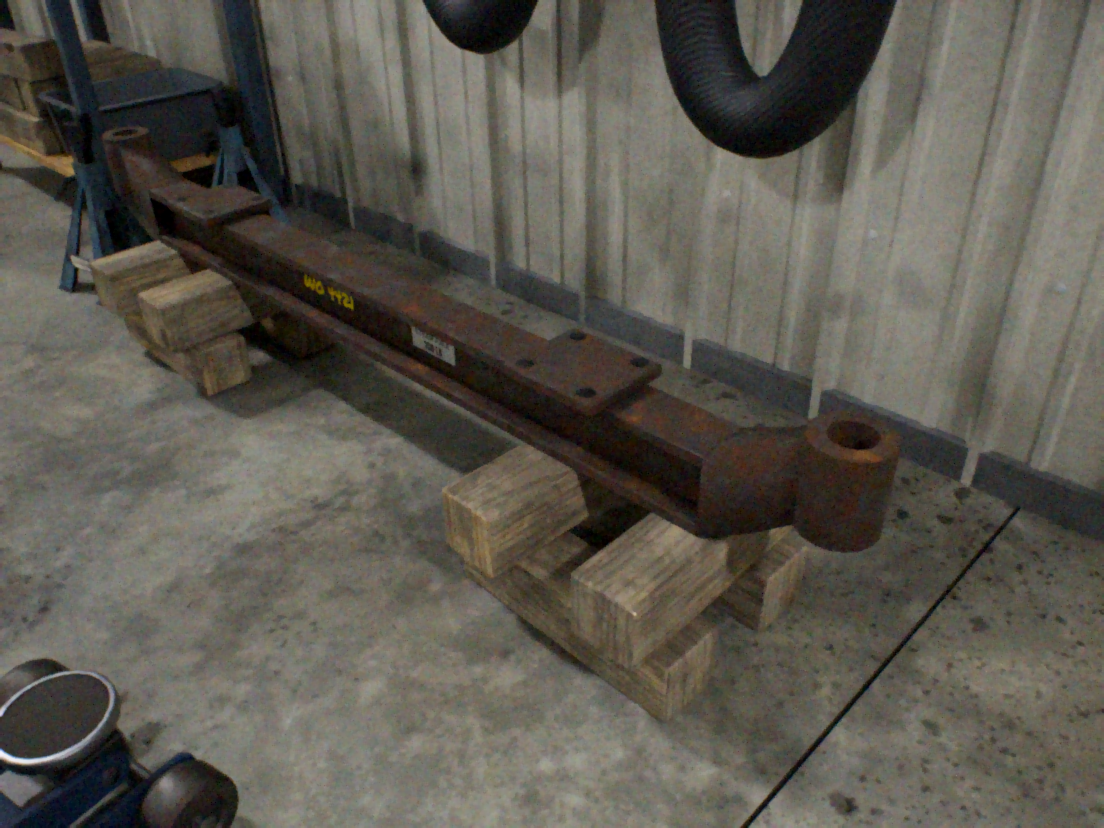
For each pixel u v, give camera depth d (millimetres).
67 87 2235
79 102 1970
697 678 1005
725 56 1135
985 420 1276
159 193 1642
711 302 1564
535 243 1821
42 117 2276
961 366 1289
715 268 1528
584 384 1019
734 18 1145
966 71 1127
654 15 1412
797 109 1067
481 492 1058
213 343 1566
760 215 1424
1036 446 1254
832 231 1347
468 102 1792
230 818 884
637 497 1027
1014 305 1183
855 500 819
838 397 1436
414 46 1838
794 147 1125
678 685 976
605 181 1623
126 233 2008
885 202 1271
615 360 1063
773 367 1517
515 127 1725
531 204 1783
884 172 1254
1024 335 1204
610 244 1677
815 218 1358
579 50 1520
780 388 1510
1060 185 1091
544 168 1718
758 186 1405
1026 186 1132
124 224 2134
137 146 1713
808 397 1477
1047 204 1105
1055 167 1082
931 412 1347
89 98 1978
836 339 1406
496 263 1904
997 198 1162
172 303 1500
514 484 1069
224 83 2442
